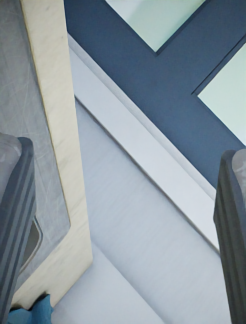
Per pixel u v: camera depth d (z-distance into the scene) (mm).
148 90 1436
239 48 1503
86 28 1462
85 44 1450
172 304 1281
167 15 1518
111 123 1359
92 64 1412
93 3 1483
